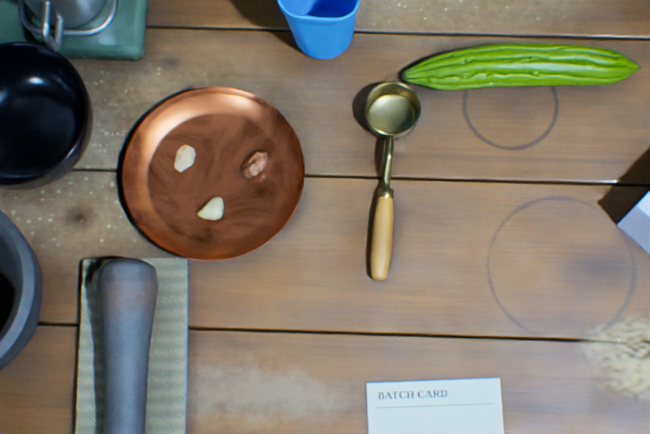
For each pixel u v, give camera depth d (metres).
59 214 0.873
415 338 0.843
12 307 0.755
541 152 0.881
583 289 0.852
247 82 0.900
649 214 0.800
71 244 0.867
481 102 0.893
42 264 0.863
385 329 0.846
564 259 0.858
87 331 0.836
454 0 0.917
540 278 0.854
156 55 0.907
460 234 0.864
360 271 0.858
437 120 0.889
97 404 0.822
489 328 0.845
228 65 0.904
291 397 0.833
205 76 0.902
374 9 0.915
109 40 0.879
